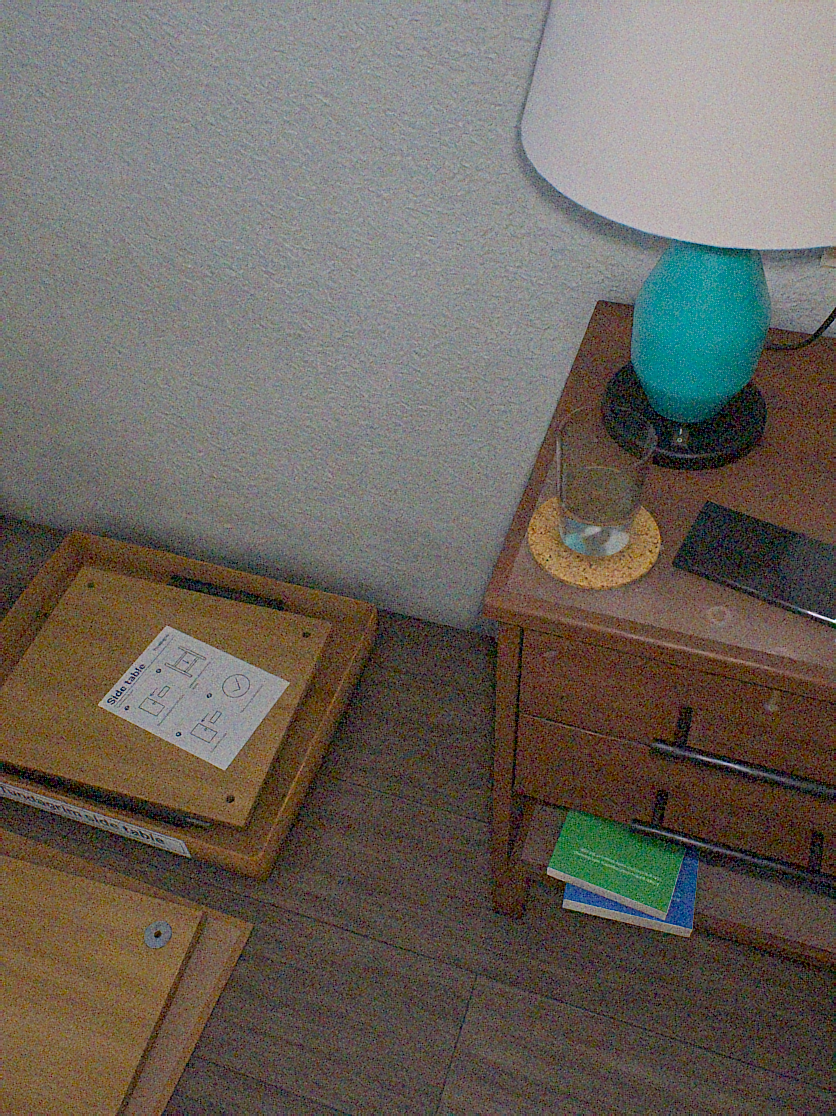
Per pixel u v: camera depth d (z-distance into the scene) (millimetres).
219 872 1246
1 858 1242
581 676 793
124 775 1289
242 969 1168
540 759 904
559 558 760
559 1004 1129
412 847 1258
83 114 1039
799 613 721
